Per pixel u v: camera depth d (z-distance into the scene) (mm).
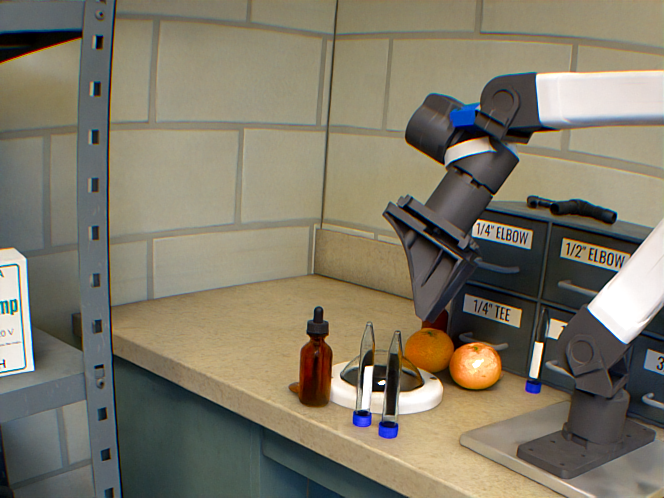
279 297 1366
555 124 666
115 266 1233
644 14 930
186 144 1231
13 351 743
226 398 947
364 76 1343
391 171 1381
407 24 1232
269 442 970
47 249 1123
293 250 1524
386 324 1244
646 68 970
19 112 978
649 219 1064
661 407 878
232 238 1396
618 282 697
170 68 1135
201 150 1259
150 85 1126
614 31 977
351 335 1167
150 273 1294
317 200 1516
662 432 908
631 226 1001
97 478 831
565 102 650
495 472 761
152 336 1099
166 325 1156
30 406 733
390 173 1384
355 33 1318
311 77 1362
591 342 721
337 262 1525
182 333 1120
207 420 1048
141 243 1253
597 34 999
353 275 1506
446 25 1179
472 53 1167
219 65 1202
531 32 1075
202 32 1144
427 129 740
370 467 800
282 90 1327
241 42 1211
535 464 747
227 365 996
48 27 568
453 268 737
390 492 841
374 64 1317
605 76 621
